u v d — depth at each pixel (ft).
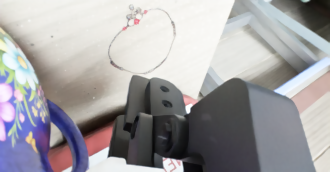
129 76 0.753
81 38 0.513
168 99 0.291
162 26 0.650
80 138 0.469
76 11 0.453
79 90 0.655
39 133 0.239
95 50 0.568
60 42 0.488
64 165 0.600
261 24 2.512
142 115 0.222
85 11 0.465
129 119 0.254
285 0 3.502
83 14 0.468
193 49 0.870
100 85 0.697
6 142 0.181
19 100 0.217
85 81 0.640
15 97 0.213
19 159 0.179
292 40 2.226
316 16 3.272
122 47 0.619
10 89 0.211
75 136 0.465
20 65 0.250
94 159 0.610
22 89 0.229
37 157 0.208
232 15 3.104
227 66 2.446
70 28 0.475
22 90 0.228
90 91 0.691
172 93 0.311
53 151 0.765
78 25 0.481
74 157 0.437
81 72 0.601
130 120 0.254
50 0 0.406
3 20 0.385
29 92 0.240
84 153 0.444
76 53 0.539
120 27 0.557
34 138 0.225
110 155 0.330
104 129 0.705
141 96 0.308
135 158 0.182
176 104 0.289
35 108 0.242
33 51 0.466
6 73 0.216
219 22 0.826
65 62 0.541
